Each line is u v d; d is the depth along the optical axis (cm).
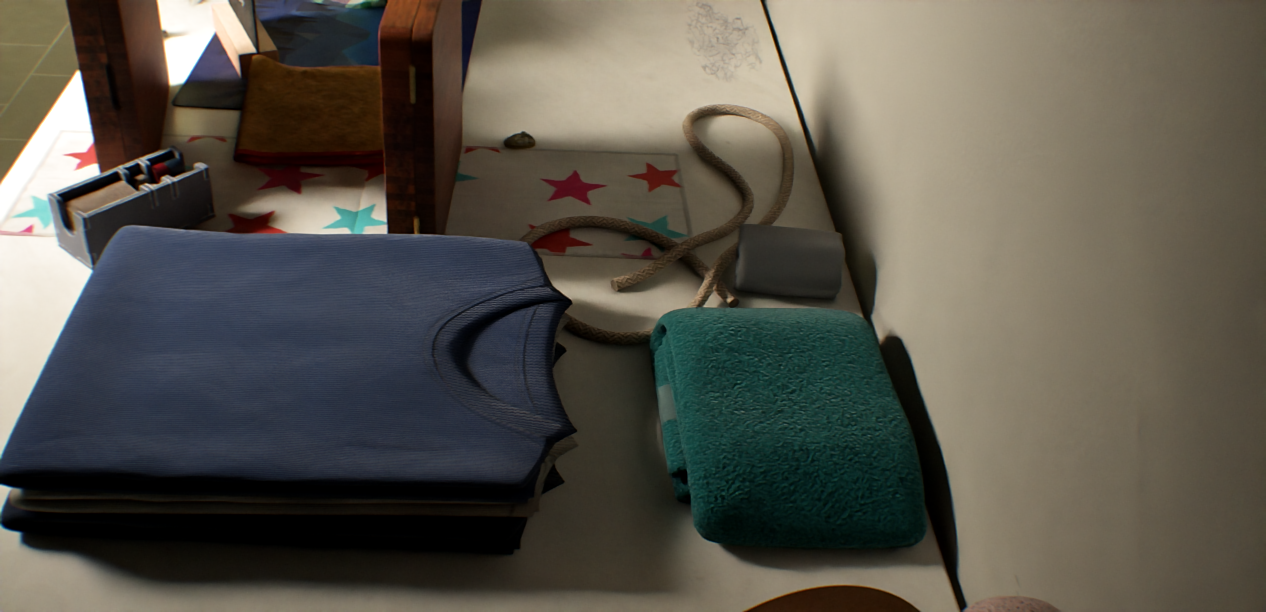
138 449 78.6
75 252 103.9
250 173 117.2
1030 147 73.8
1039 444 71.2
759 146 128.3
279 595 78.0
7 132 274.1
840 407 88.6
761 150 127.7
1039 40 73.0
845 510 83.2
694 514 83.8
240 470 77.5
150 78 116.2
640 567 81.9
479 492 79.1
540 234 111.2
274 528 79.8
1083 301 66.2
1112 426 62.5
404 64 95.0
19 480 77.2
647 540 83.8
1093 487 64.3
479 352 90.7
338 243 98.0
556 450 85.8
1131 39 61.8
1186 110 56.4
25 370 93.1
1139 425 59.8
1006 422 76.1
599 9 153.2
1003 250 77.5
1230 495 51.9
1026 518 72.7
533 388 87.6
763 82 140.2
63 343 86.3
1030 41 74.3
